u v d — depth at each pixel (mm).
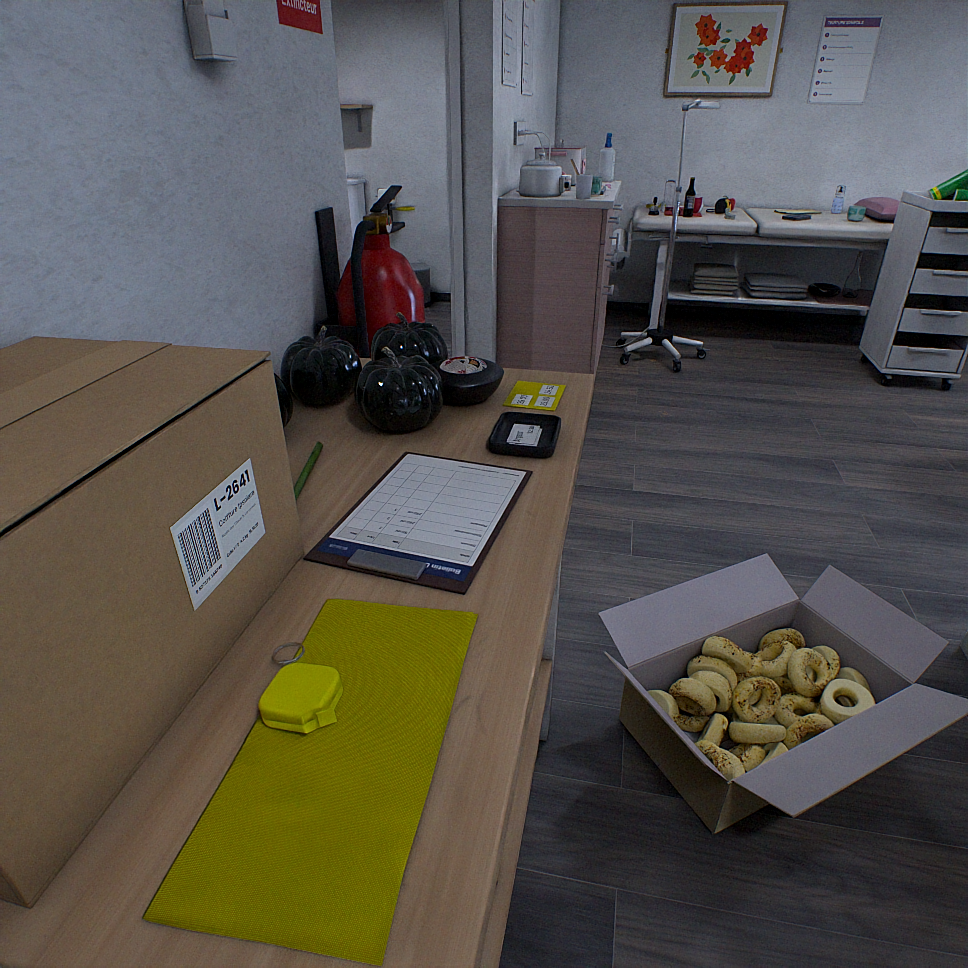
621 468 2426
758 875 1118
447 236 4390
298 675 446
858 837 1175
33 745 324
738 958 1005
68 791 349
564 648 1611
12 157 550
